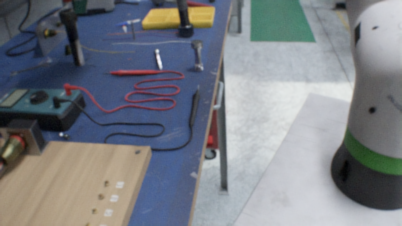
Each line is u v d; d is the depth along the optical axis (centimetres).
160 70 74.4
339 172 50.5
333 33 324.7
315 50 293.2
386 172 43.7
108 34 95.0
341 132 62.0
